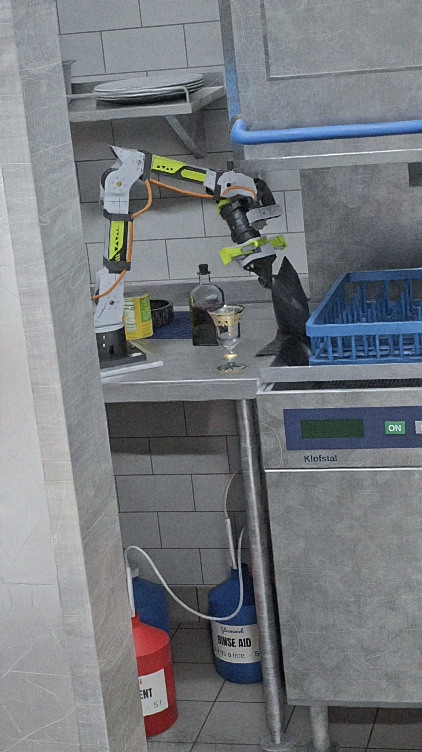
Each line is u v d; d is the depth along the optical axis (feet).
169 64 12.874
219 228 13.176
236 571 12.947
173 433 13.809
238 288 13.232
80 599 5.027
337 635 11.319
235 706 12.668
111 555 5.238
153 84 12.642
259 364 11.428
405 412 10.712
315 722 11.769
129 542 14.217
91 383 5.094
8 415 4.921
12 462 4.965
